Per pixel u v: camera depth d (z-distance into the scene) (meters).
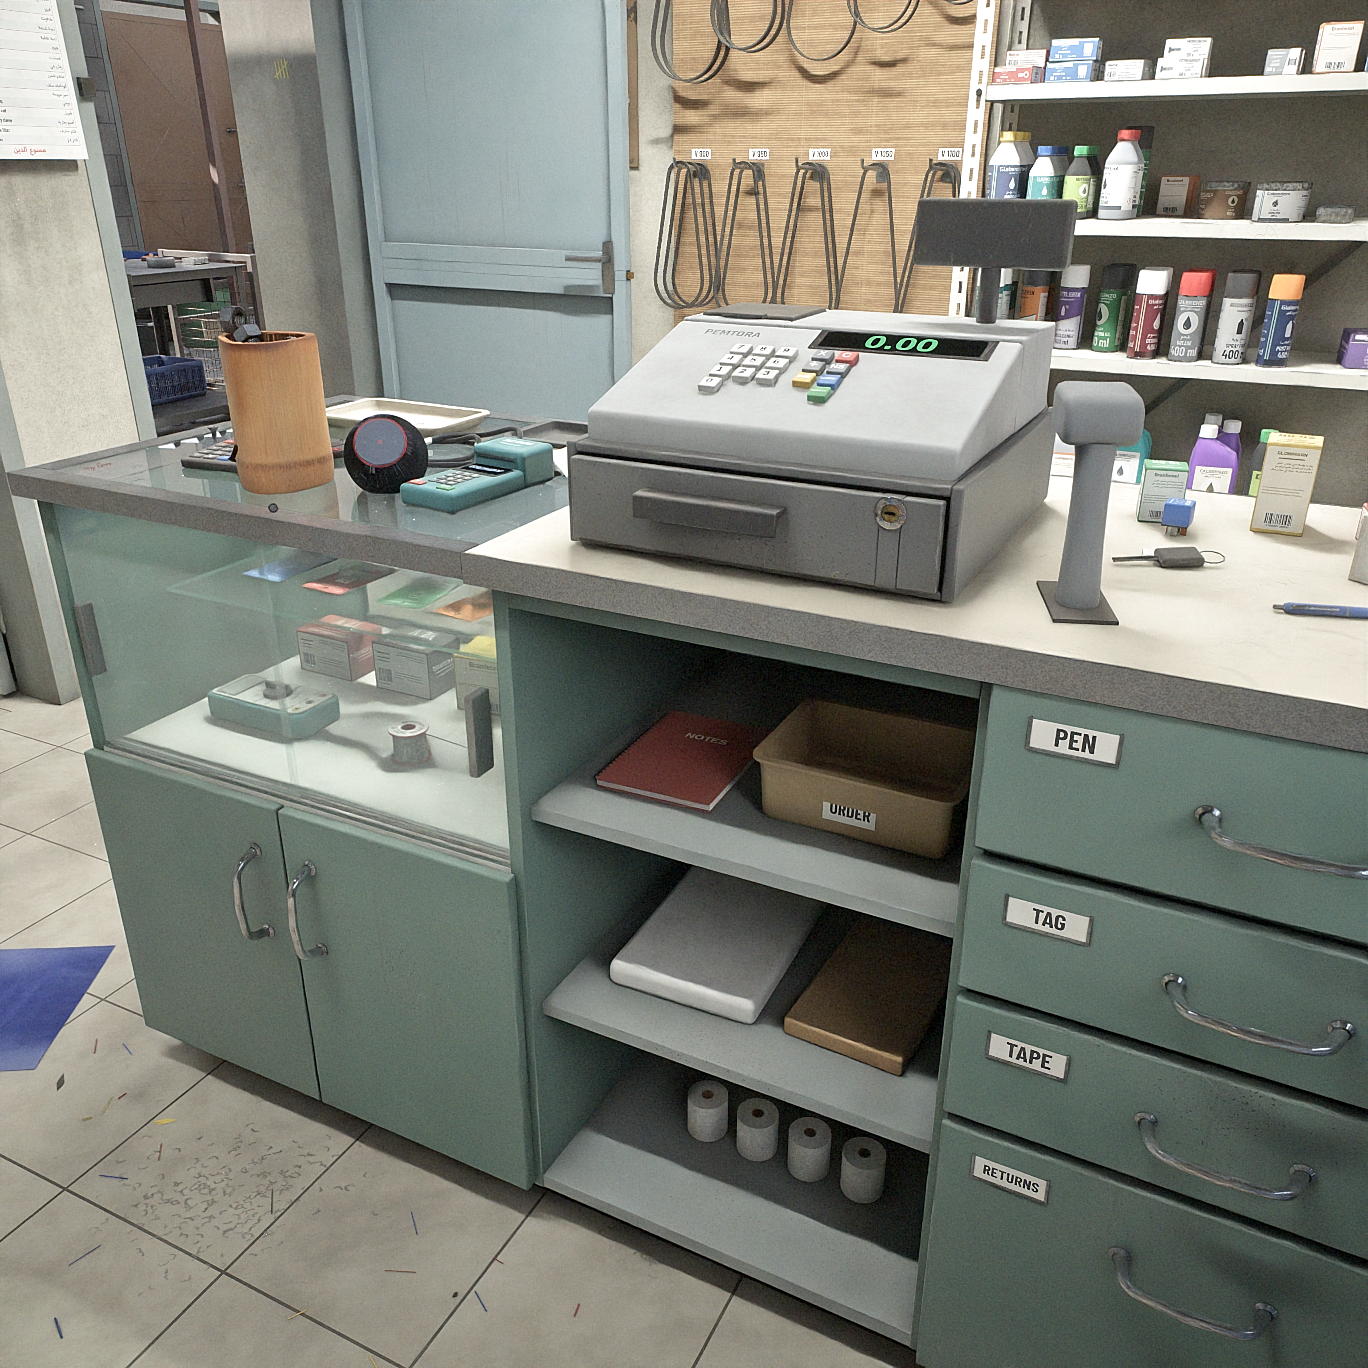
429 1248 1.583
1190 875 0.994
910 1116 1.310
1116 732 0.978
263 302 4.383
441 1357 1.442
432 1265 1.559
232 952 1.687
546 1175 1.578
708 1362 1.436
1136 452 2.945
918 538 1.056
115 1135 1.765
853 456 1.093
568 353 3.642
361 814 1.502
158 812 1.645
